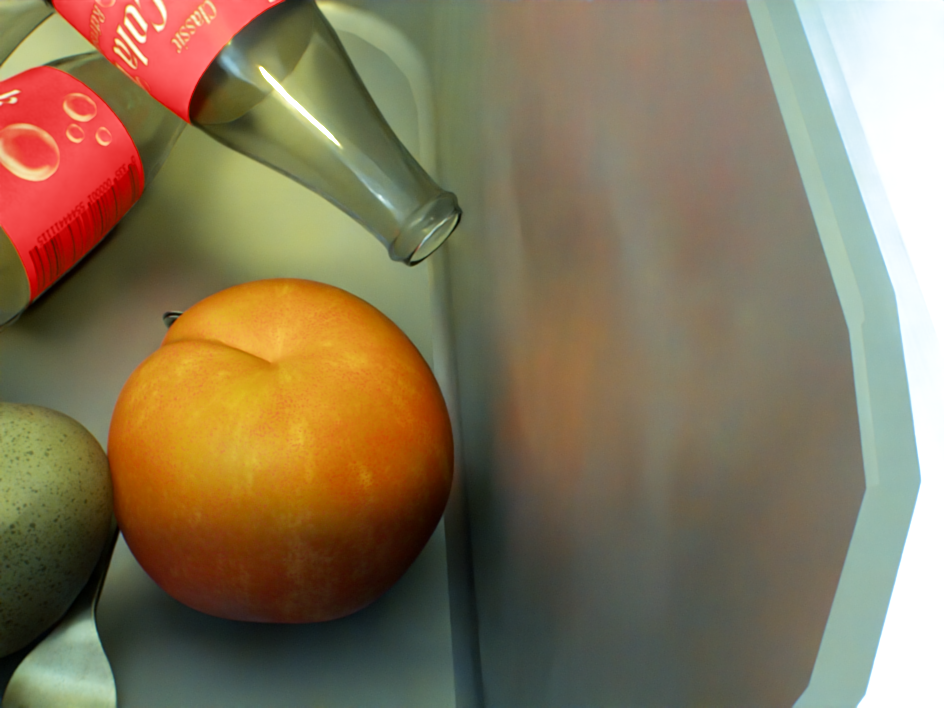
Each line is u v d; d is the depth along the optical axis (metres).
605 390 0.192
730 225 0.134
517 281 0.275
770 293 0.123
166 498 0.296
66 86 0.386
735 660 0.126
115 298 0.406
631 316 0.176
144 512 0.302
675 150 0.155
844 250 0.108
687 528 0.149
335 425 0.293
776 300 0.121
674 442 0.155
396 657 0.338
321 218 0.430
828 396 0.108
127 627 0.339
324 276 0.415
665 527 0.159
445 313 0.405
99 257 0.415
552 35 0.236
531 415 0.256
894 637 0.085
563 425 0.224
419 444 0.305
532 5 0.258
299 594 0.302
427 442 0.308
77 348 0.393
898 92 0.117
